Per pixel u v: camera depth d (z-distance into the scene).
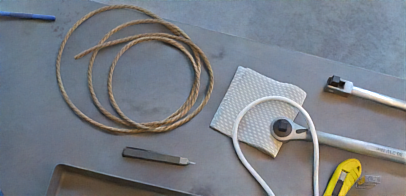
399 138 0.894
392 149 0.860
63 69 0.949
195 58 0.953
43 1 1.000
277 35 1.910
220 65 0.947
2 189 0.873
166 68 0.947
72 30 0.970
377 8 1.944
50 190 0.840
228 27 1.924
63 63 0.953
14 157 0.892
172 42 0.957
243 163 0.878
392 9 1.942
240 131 0.895
